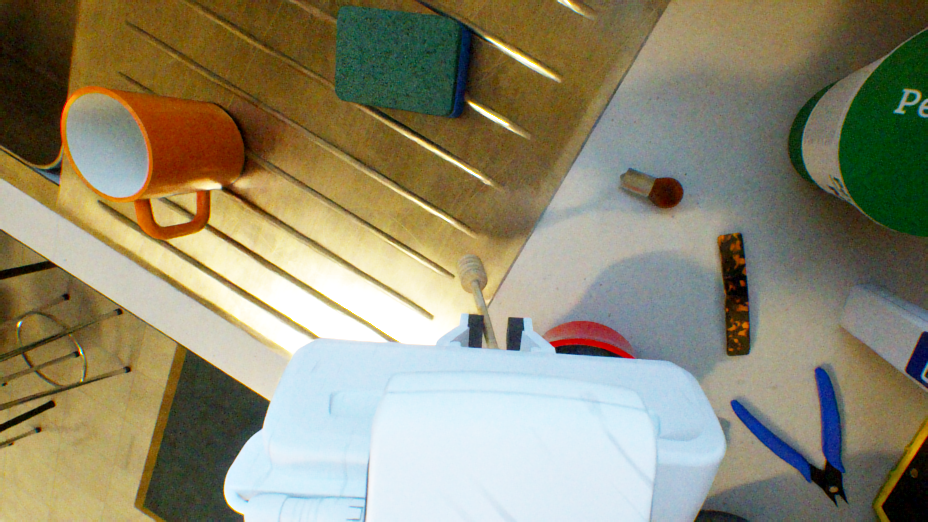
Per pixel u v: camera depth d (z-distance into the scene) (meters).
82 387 1.972
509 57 0.331
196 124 0.354
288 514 0.157
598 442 0.094
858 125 0.211
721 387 0.371
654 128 0.325
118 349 1.846
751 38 0.296
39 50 0.614
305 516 0.157
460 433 0.093
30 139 0.501
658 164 0.332
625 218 0.349
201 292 0.467
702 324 0.359
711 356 0.365
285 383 0.194
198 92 0.399
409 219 0.388
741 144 0.316
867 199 0.219
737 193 0.325
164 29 0.388
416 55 0.315
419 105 0.325
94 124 0.344
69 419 2.062
